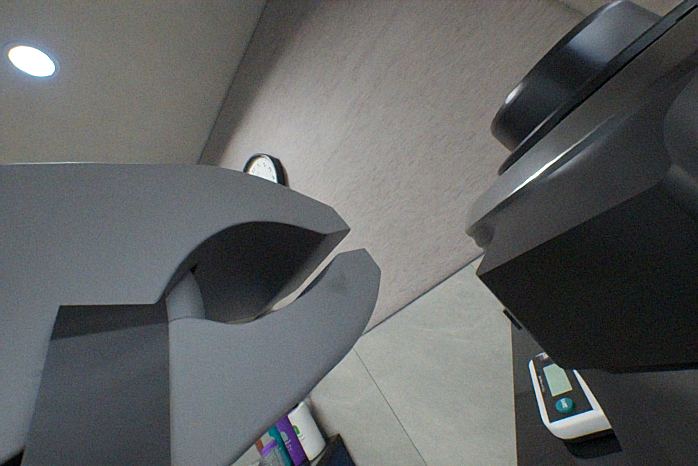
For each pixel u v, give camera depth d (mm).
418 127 818
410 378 887
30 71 920
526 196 71
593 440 274
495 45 684
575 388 313
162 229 51
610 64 75
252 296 108
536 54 636
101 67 1024
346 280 78
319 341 55
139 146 1357
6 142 1034
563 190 52
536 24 632
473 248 751
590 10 561
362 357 998
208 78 1292
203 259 63
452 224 780
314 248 95
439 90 774
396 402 925
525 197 71
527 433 337
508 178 84
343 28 952
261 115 1258
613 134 53
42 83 962
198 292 59
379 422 974
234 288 96
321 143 1052
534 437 324
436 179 798
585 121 62
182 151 1528
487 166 715
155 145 1403
